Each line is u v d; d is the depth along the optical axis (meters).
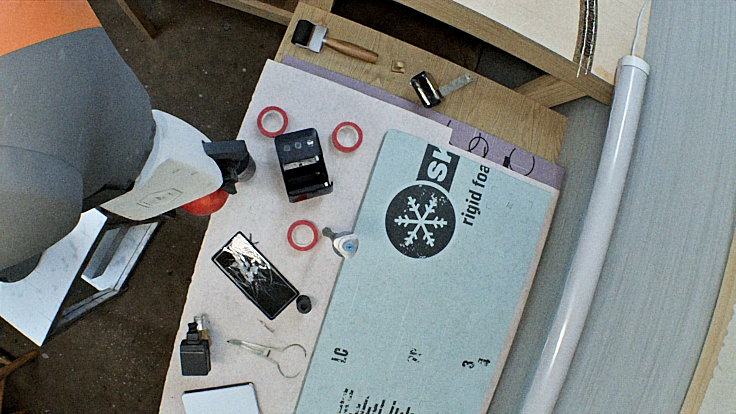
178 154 0.311
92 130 0.184
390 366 0.850
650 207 0.703
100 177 0.228
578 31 0.773
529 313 0.956
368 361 0.839
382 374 0.847
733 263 0.505
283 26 1.650
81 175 0.182
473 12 0.729
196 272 0.787
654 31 0.797
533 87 0.982
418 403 0.867
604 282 0.760
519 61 1.433
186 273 1.602
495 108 0.996
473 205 0.878
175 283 1.592
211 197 0.451
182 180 0.340
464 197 0.873
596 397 0.678
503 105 1.000
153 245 1.568
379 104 0.856
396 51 0.936
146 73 1.532
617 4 0.797
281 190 0.819
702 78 0.645
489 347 0.899
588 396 0.696
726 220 0.541
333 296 0.819
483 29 0.777
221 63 1.601
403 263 0.848
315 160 0.799
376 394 0.846
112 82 0.200
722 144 0.579
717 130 0.594
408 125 0.871
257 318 0.816
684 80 0.688
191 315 0.786
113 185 0.247
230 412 0.789
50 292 0.882
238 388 0.792
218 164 0.416
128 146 0.238
